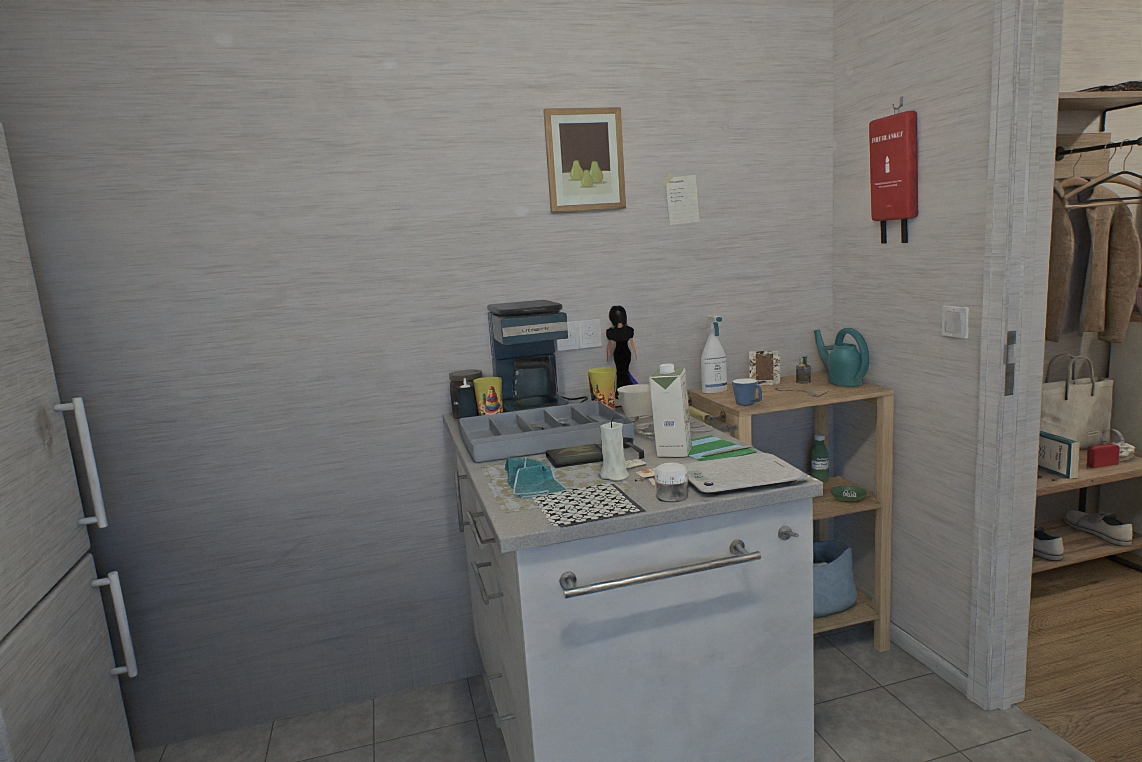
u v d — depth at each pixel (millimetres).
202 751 2089
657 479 1341
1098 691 2079
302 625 2183
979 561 1987
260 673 2172
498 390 1998
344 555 2183
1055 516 2963
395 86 2006
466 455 1730
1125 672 2155
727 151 2307
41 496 1644
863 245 2319
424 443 2194
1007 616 1972
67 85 1799
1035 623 2443
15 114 1779
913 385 2173
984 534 1959
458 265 2134
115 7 1799
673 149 2257
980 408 1918
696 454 1601
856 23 2230
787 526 1400
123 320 1918
